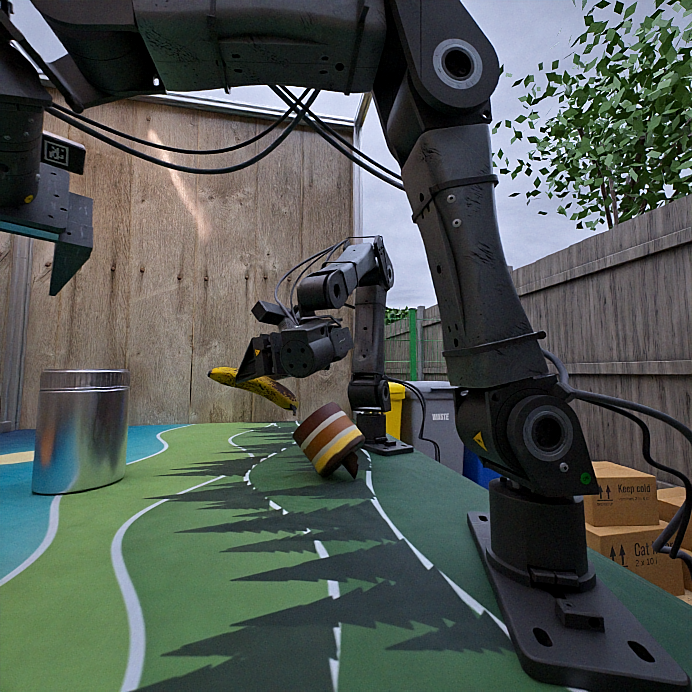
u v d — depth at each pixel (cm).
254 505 40.6
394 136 29.6
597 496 131.0
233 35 24.2
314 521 36.2
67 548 31.1
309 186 118.8
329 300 53.4
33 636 20.9
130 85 26.7
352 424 51.5
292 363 49.5
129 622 21.9
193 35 23.6
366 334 73.0
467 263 24.8
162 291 106.9
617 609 21.6
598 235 221.4
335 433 48.7
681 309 175.8
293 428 96.2
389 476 51.8
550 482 23.0
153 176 109.2
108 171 106.8
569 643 18.9
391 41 27.7
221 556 29.5
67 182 32.1
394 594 24.4
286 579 26.2
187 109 112.9
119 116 108.7
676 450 177.5
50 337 100.1
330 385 114.7
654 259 188.6
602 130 453.5
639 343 195.4
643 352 193.4
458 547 30.9
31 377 98.5
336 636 20.6
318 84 28.9
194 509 39.6
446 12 24.6
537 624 20.2
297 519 36.7
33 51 22.4
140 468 56.6
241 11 23.4
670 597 24.4
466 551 30.2
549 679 17.6
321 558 29.1
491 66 24.8
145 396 103.7
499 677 17.9
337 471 54.4
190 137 112.4
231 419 107.8
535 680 17.8
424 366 480.1
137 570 27.5
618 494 131.7
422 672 18.2
